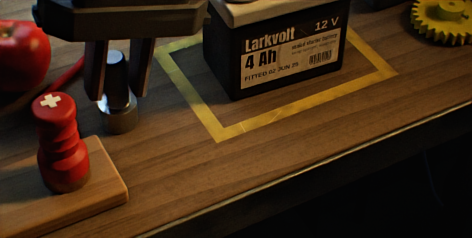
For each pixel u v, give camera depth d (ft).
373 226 5.615
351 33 2.371
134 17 1.794
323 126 2.090
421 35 2.381
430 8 2.420
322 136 2.062
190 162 1.989
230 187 1.930
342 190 5.608
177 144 2.034
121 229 1.832
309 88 2.199
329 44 2.167
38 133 1.756
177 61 2.277
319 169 2.008
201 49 2.318
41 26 1.786
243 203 1.935
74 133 1.775
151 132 2.065
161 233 1.846
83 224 1.841
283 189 1.983
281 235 4.603
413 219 5.666
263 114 2.108
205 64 2.269
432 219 5.669
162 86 2.197
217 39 2.108
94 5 1.746
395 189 5.871
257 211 1.985
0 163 1.977
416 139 2.150
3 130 2.063
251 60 2.077
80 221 1.847
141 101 2.151
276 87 2.188
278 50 2.097
